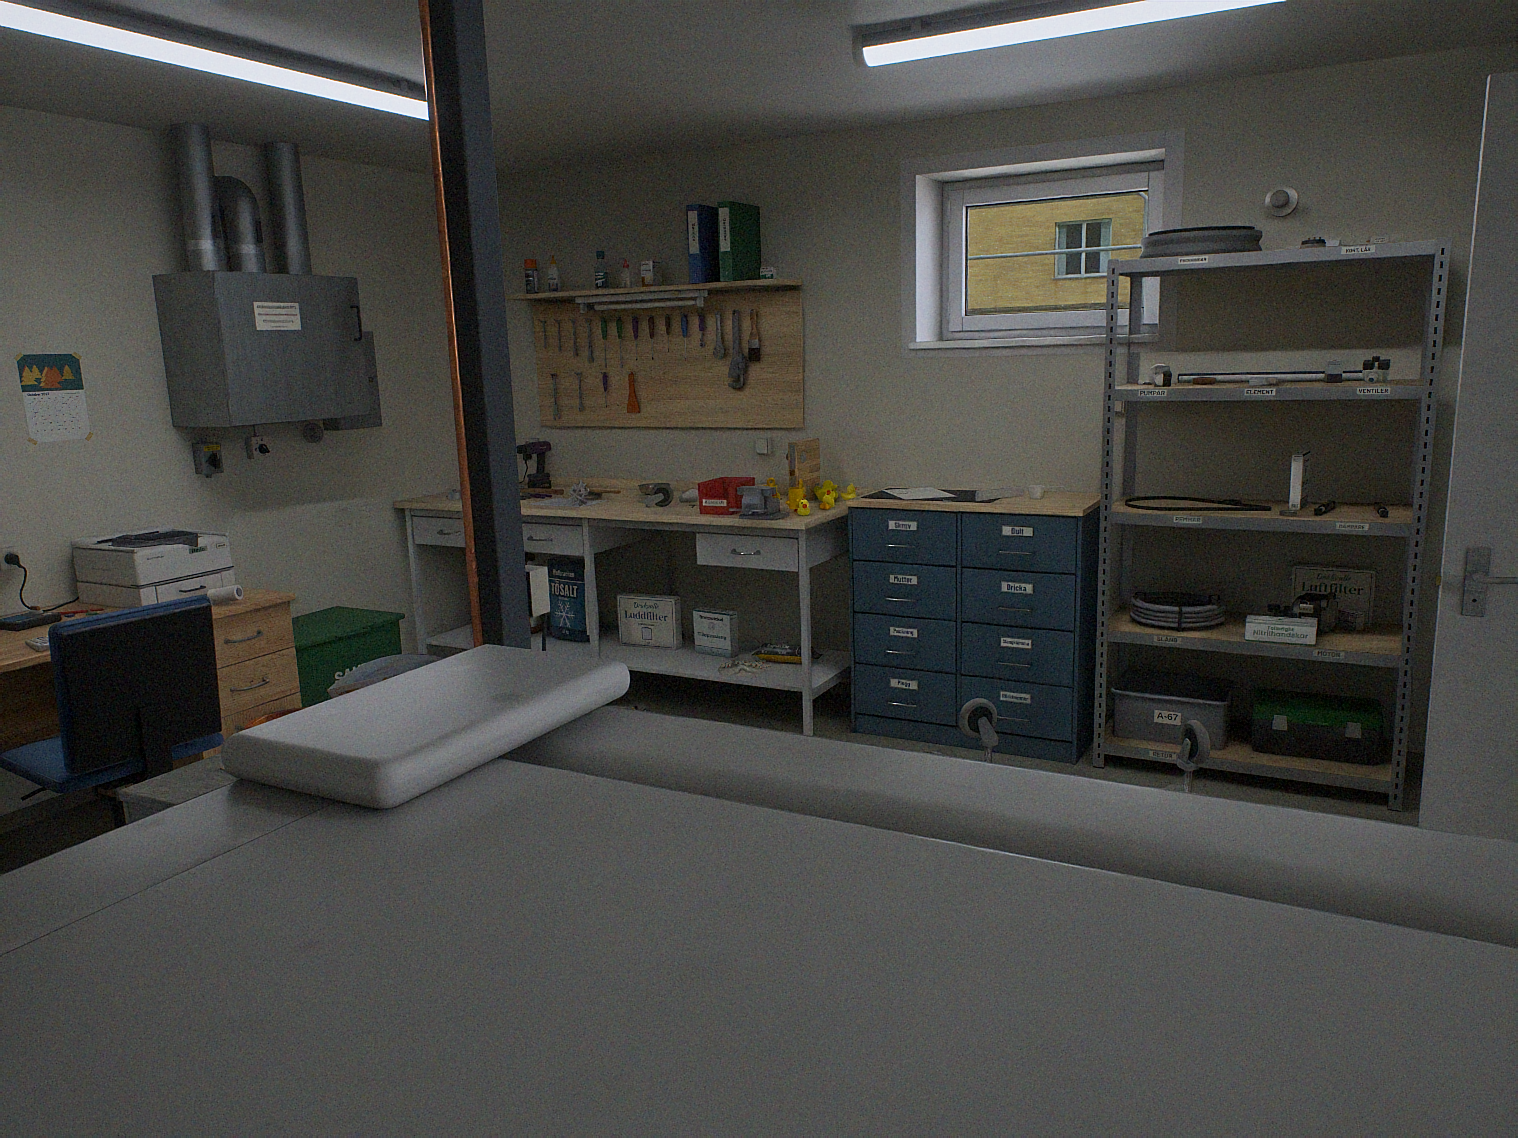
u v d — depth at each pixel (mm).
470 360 1576
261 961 201
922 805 269
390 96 3485
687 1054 170
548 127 4325
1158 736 4072
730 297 4918
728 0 2813
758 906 214
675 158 4950
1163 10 2758
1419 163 3678
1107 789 274
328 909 219
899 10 2945
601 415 5361
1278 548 4095
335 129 4245
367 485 5158
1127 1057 166
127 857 245
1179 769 4081
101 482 4077
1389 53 3605
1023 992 183
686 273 5033
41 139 3823
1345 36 3373
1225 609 4221
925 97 4007
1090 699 4304
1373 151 3731
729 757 303
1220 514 3789
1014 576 4122
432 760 272
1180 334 4114
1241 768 3879
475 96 1521
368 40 3071
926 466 4671
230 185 4315
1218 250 3644
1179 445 4188
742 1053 170
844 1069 165
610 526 4717
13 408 3799
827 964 193
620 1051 171
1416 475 3466
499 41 3117
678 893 220
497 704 303
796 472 4648
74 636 2963
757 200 4803
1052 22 2874
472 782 281
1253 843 243
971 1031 174
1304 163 3829
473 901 220
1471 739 2494
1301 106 3803
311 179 4783
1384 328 3810
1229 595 4205
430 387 5462
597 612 5267
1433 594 3891
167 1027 182
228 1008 186
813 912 211
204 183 4116
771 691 5151
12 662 3201
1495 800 2497
